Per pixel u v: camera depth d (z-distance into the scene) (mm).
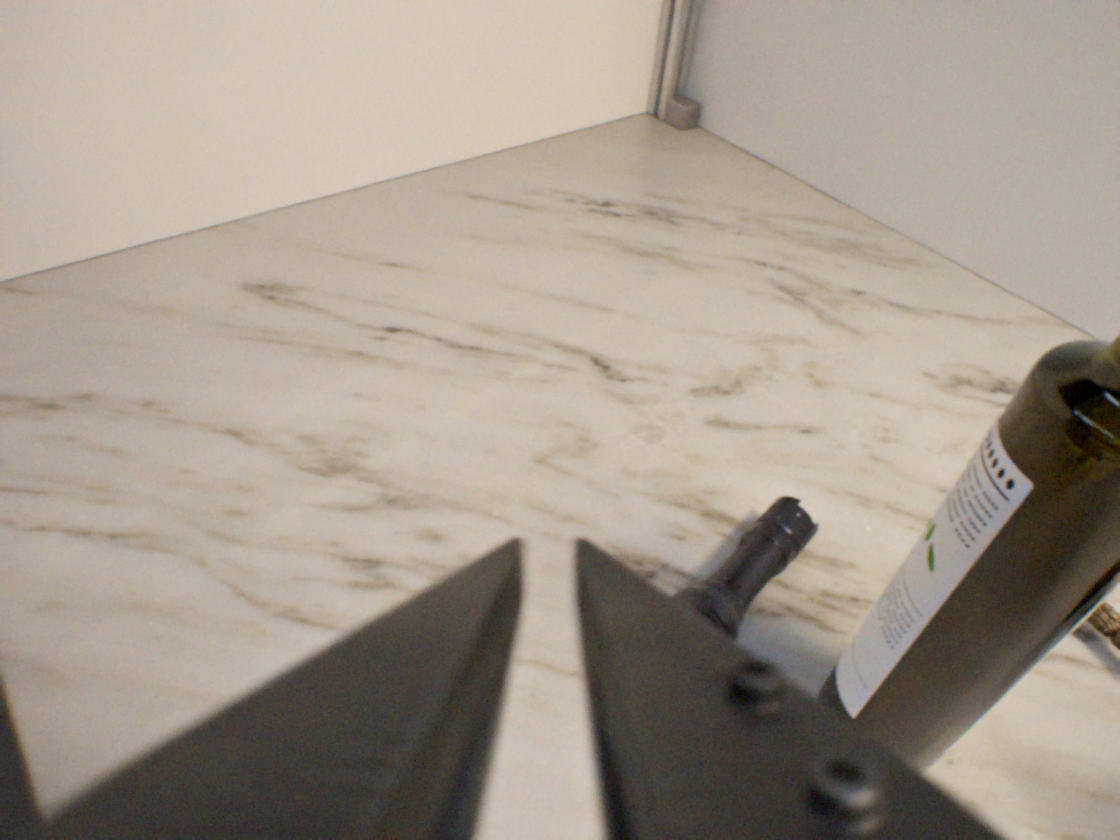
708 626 70
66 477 465
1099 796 372
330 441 502
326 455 493
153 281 612
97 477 466
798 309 651
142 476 469
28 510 445
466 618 72
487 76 758
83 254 622
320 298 612
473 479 488
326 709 55
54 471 467
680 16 829
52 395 513
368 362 561
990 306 676
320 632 404
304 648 397
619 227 726
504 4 723
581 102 853
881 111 724
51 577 415
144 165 610
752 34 801
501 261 669
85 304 584
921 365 608
